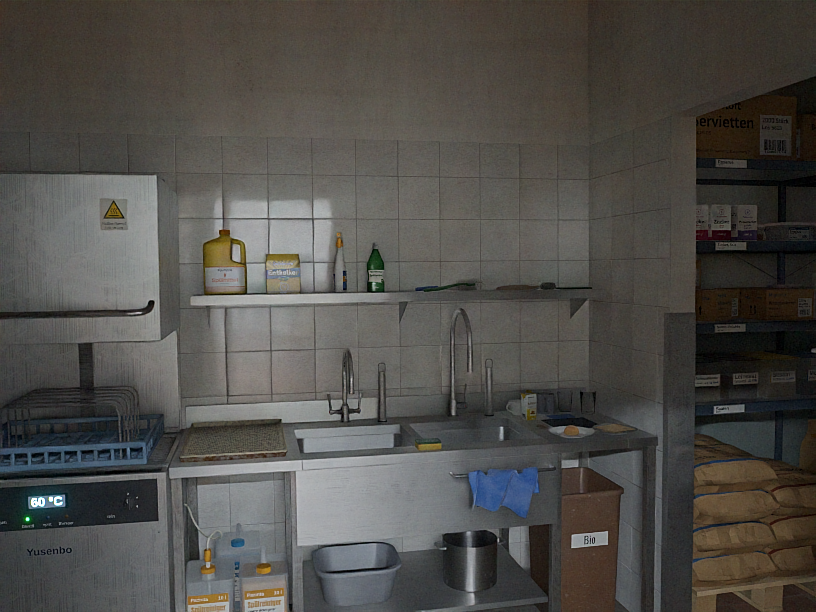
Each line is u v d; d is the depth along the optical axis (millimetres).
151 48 3206
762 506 3252
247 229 3327
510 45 3552
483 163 3548
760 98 3247
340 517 2766
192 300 3037
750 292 3382
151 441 2848
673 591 3030
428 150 3488
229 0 3267
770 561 3297
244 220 3322
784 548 3344
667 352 2988
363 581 2938
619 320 3384
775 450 3948
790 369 3337
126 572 2573
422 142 3481
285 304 3377
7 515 2478
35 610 2513
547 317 3651
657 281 3057
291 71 3338
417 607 2926
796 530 3309
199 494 3331
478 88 3527
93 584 2551
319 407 3414
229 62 3279
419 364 3523
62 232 2482
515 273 3606
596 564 3162
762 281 3903
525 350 3634
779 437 3927
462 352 3566
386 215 3459
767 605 3292
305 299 3135
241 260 3201
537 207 3616
